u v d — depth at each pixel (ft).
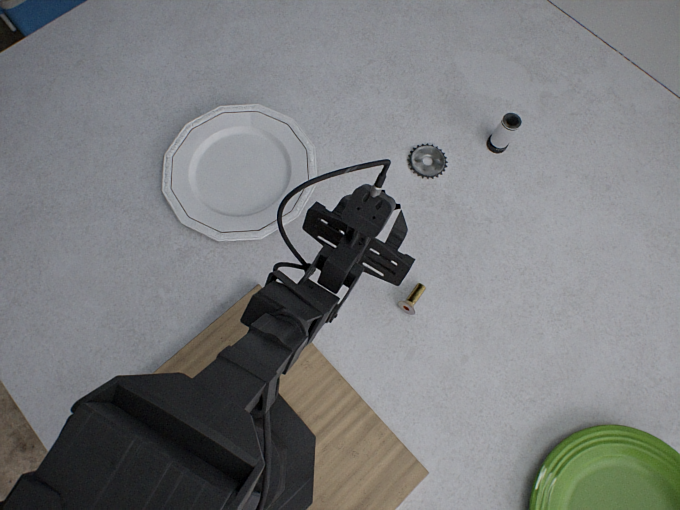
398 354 2.260
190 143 2.555
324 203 2.518
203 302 2.327
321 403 2.135
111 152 2.599
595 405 2.196
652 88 2.817
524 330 2.309
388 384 2.212
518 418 2.171
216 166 2.551
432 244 2.451
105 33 2.878
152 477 0.703
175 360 2.187
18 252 2.395
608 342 2.296
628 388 2.224
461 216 2.508
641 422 2.173
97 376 2.199
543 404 2.194
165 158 2.511
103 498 0.694
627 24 2.749
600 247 2.463
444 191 2.556
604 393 2.215
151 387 0.862
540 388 2.218
